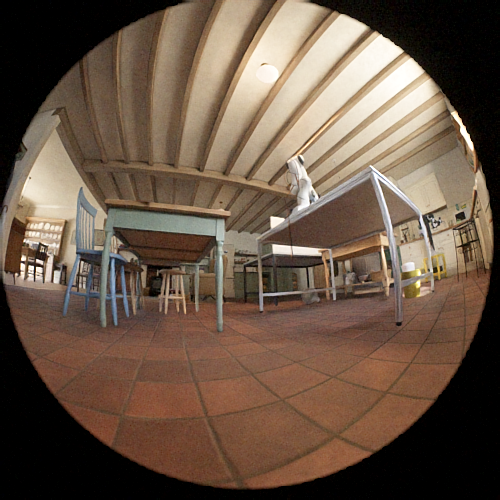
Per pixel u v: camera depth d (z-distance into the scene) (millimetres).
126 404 192
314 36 879
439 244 2043
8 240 726
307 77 1507
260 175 3702
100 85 1154
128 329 787
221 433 170
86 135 1868
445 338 255
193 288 3544
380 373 274
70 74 703
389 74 1019
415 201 2733
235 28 901
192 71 1359
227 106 2021
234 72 1496
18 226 928
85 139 1939
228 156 3088
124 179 3354
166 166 3089
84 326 610
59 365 200
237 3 573
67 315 690
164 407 221
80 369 240
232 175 3618
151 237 1173
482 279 545
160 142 2540
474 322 197
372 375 280
